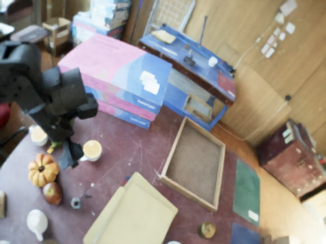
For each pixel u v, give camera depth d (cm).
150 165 62.7
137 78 58.8
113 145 60.4
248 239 63.0
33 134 44.1
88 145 51.4
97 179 51.6
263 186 207.9
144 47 118.0
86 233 42.1
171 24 172.1
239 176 80.3
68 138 30.6
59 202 42.7
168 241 50.8
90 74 50.4
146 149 65.5
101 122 63.1
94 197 48.4
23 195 37.8
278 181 233.2
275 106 190.3
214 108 229.6
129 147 62.8
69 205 43.7
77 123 58.3
